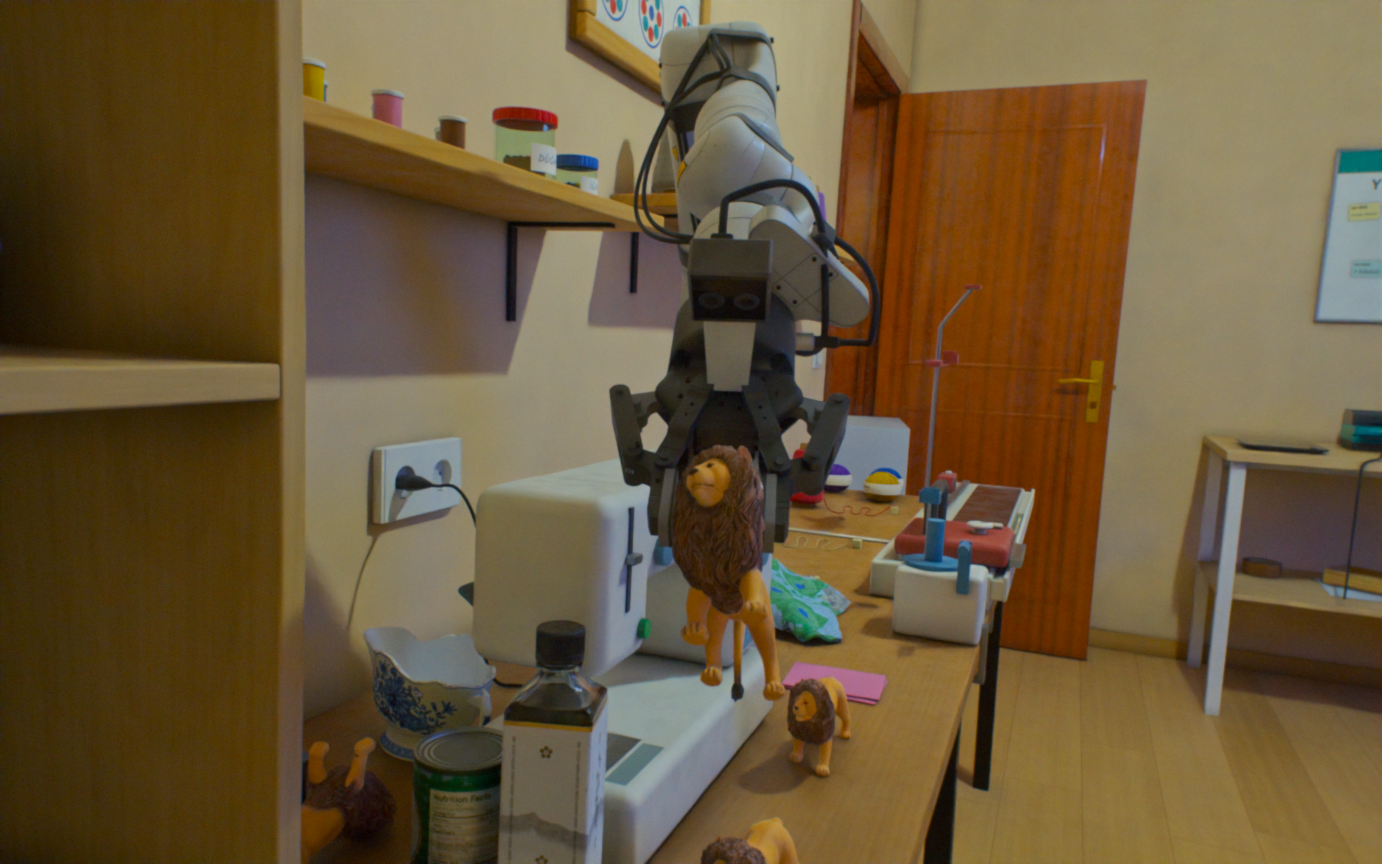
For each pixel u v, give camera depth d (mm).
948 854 1572
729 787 903
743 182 697
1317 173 3528
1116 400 3822
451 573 1270
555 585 721
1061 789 2649
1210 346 3692
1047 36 3800
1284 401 3624
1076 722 3125
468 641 983
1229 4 3580
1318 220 3539
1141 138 3715
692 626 466
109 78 528
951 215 3758
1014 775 2717
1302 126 3532
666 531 492
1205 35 3614
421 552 1206
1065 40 3779
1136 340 3779
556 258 1453
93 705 576
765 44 937
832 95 2872
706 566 470
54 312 558
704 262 496
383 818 789
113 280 540
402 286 1130
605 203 1182
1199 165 3655
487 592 743
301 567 530
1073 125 3579
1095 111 3553
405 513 1149
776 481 511
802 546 1947
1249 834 2461
